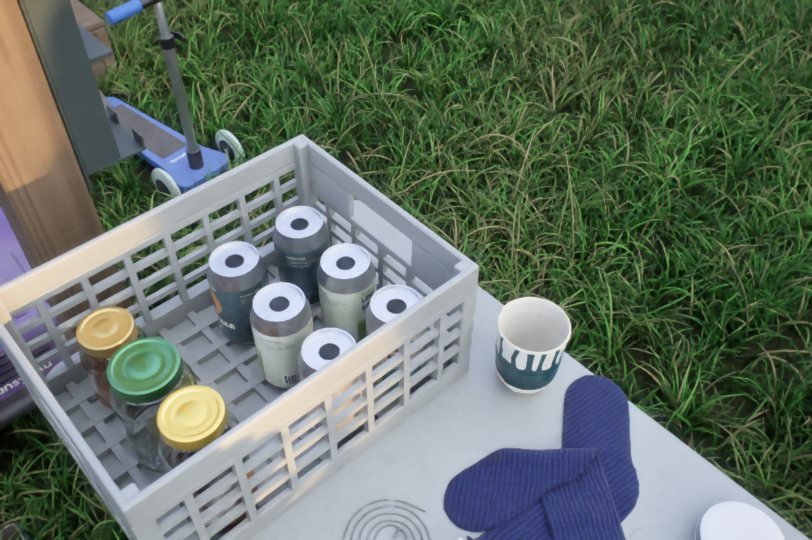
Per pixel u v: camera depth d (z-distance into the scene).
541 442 0.860
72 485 1.457
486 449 0.854
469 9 2.837
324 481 0.825
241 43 2.682
